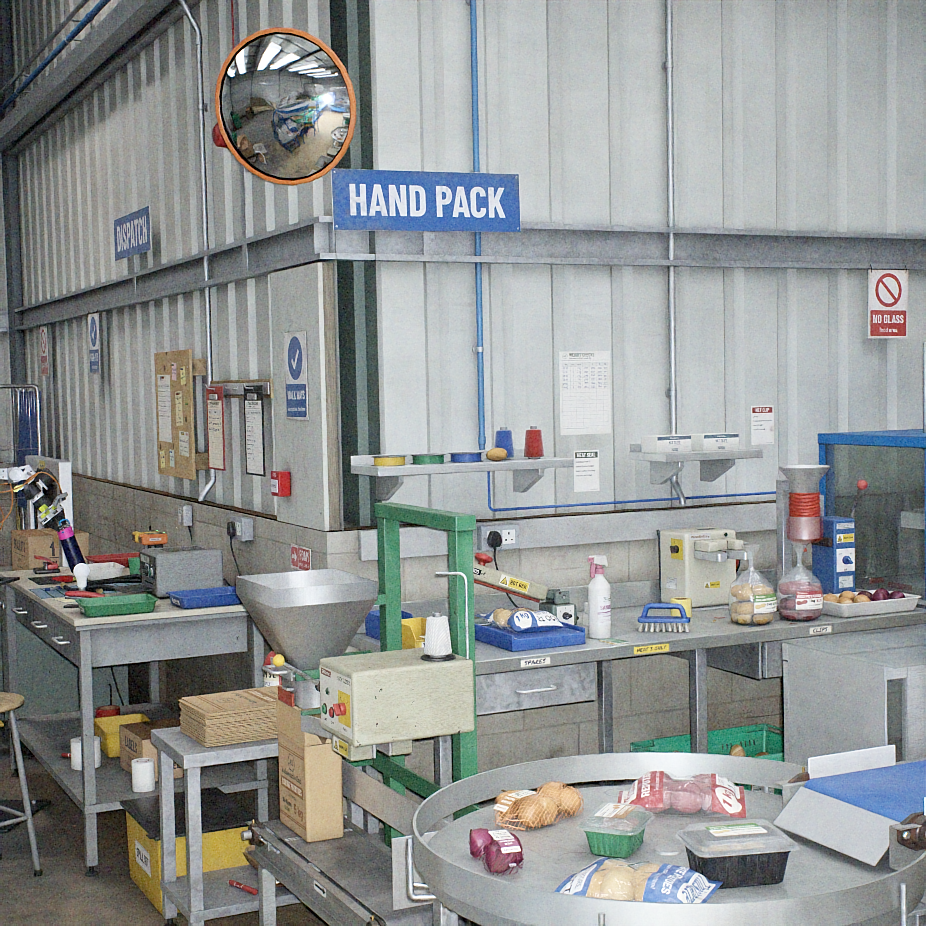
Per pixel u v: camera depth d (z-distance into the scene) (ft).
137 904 16.182
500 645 15.239
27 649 22.625
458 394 17.103
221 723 14.663
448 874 8.809
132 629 17.375
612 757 11.255
